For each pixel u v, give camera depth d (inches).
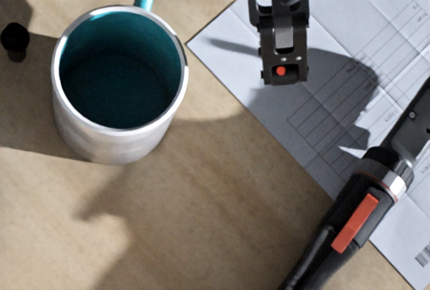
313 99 25.96
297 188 25.35
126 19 23.29
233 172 25.48
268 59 19.57
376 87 26.03
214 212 25.21
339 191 25.29
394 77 26.10
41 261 24.92
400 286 24.62
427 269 24.70
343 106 25.90
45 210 25.27
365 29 26.48
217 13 26.66
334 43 26.37
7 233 25.12
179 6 26.72
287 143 25.65
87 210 25.26
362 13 26.60
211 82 26.14
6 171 25.55
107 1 26.77
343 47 26.34
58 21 26.63
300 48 19.15
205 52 26.34
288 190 25.34
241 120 25.85
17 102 26.04
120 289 24.71
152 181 25.44
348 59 26.25
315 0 26.71
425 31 26.45
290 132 25.73
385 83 26.06
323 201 25.25
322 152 25.57
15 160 25.63
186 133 25.77
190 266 24.85
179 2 26.75
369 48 26.33
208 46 26.38
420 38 26.39
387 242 24.91
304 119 25.82
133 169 25.53
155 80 25.92
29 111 25.97
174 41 22.51
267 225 25.10
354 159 25.51
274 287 24.67
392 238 24.94
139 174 25.50
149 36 23.77
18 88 26.14
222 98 26.02
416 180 25.34
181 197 25.32
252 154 25.60
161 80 25.51
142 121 25.63
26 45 24.53
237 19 26.58
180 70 22.53
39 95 26.09
